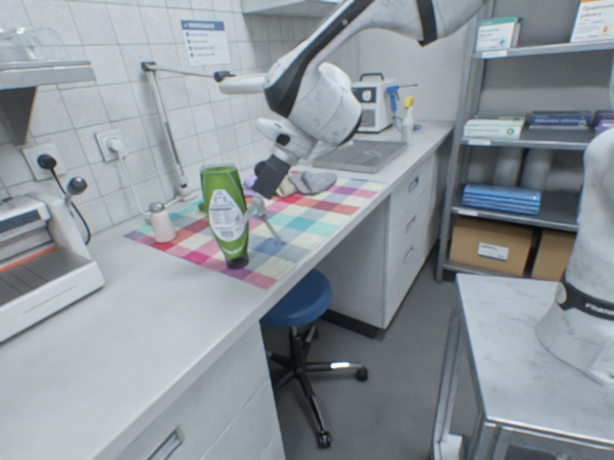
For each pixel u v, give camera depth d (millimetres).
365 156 1438
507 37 1417
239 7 1307
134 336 609
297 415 1388
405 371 1532
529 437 519
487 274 1892
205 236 933
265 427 836
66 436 452
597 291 533
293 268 761
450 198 1811
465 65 1515
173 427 573
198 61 1199
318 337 1740
